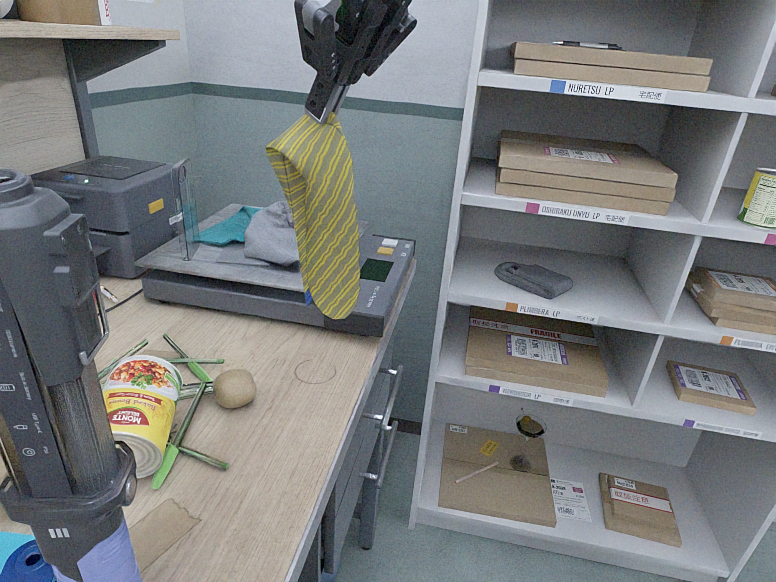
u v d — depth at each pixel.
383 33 0.362
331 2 0.313
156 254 0.797
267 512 0.473
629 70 0.881
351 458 0.774
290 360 0.694
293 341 0.737
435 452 1.643
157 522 0.454
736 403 1.169
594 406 1.177
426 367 1.714
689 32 1.137
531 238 1.424
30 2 0.697
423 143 1.385
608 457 1.679
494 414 1.722
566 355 1.241
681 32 1.140
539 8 1.175
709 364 1.357
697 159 1.015
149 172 0.895
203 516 0.464
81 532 0.277
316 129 0.406
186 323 0.759
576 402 1.182
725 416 1.159
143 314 0.773
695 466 1.596
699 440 1.598
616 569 1.419
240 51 1.373
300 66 1.359
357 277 0.469
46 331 0.214
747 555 1.280
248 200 1.569
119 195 0.798
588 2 1.150
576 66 0.896
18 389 0.229
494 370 1.213
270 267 0.785
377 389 0.943
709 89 1.007
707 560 1.352
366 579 1.341
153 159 1.329
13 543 0.407
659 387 1.245
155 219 0.894
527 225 1.410
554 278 1.150
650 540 1.397
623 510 1.430
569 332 1.347
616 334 1.361
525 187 1.008
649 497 1.478
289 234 0.847
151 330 0.735
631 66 0.879
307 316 0.754
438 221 1.476
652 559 1.356
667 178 0.945
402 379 1.757
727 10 0.976
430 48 1.276
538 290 1.136
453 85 1.304
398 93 1.340
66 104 0.987
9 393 0.230
